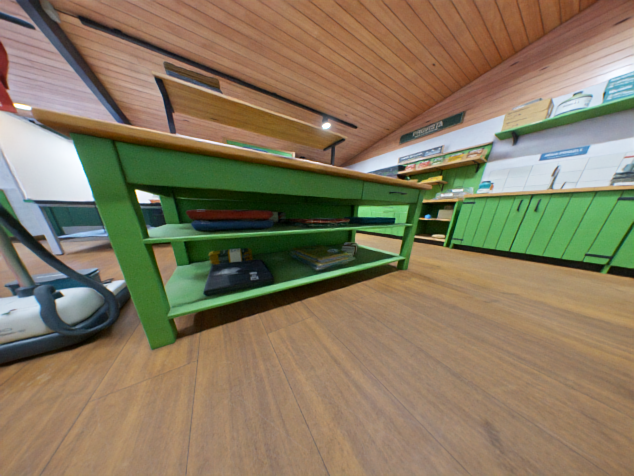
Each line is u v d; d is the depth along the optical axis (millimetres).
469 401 355
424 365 437
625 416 332
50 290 472
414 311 676
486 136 1890
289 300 746
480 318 636
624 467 265
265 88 1805
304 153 3284
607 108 1236
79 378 392
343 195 694
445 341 520
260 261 903
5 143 1185
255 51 1445
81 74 1384
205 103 1021
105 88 1666
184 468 258
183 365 428
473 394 369
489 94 1826
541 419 325
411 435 299
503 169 1812
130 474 251
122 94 1744
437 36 1440
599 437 300
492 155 1871
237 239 1050
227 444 285
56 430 300
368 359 453
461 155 1982
